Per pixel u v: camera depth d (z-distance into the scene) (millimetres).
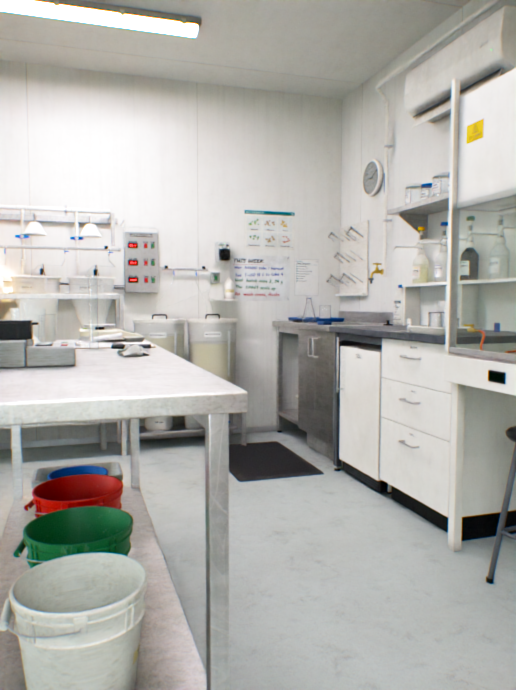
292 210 4703
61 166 4163
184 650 1420
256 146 4577
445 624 1901
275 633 1849
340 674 1645
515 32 2738
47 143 4124
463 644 1790
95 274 4164
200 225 4490
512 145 2062
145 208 4358
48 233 4169
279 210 4671
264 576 2235
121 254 4330
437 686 1594
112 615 1137
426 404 2673
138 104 4289
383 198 4024
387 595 2090
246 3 3247
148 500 3097
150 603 1643
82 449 4177
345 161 4729
